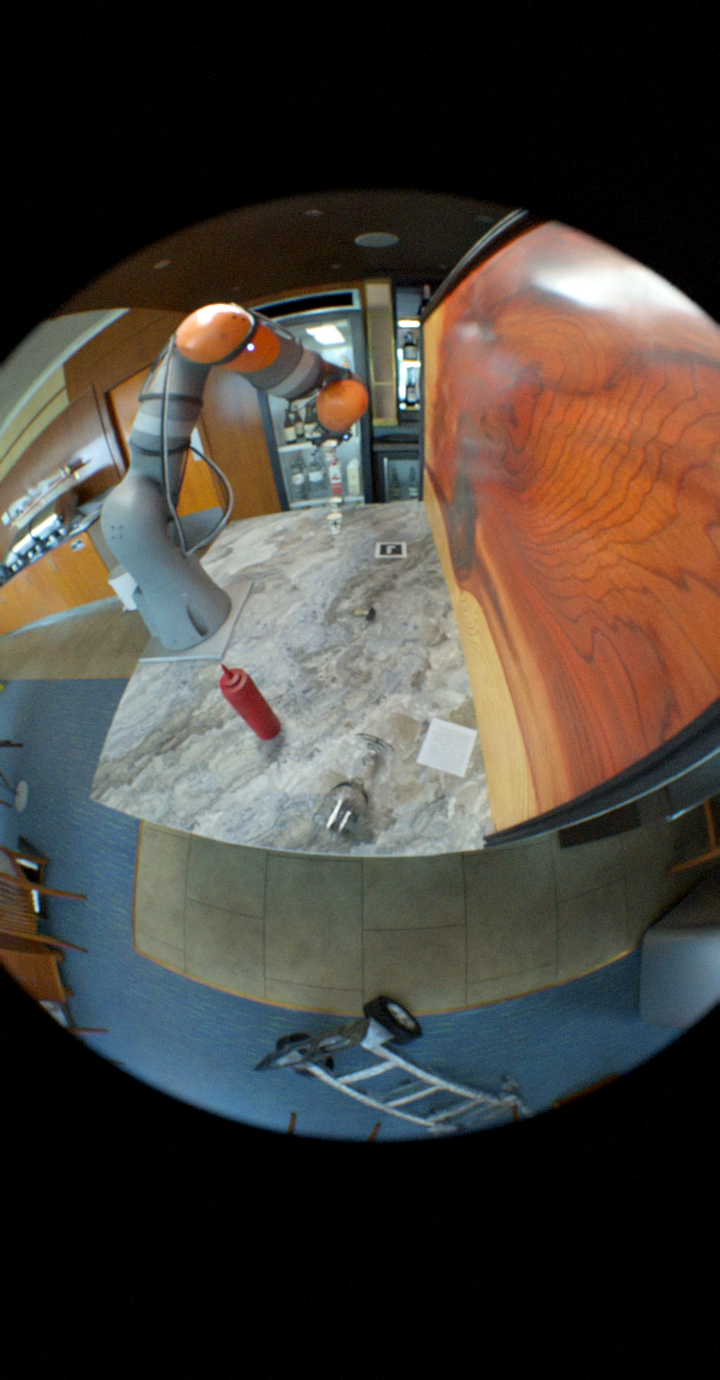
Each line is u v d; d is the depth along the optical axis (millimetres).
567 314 82
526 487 283
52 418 879
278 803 474
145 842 1022
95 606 2314
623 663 167
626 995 355
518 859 987
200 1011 481
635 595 149
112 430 1375
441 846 420
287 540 1018
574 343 103
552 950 690
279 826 448
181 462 454
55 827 939
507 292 123
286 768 514
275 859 1040
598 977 514
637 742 148
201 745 542
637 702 151
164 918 792
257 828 444
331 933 845
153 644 713
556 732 265
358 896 947
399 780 495
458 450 530
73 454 1363
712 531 73
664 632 125
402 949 795
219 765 516
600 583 187
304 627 730
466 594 609
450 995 633
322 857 1051
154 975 556
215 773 506
